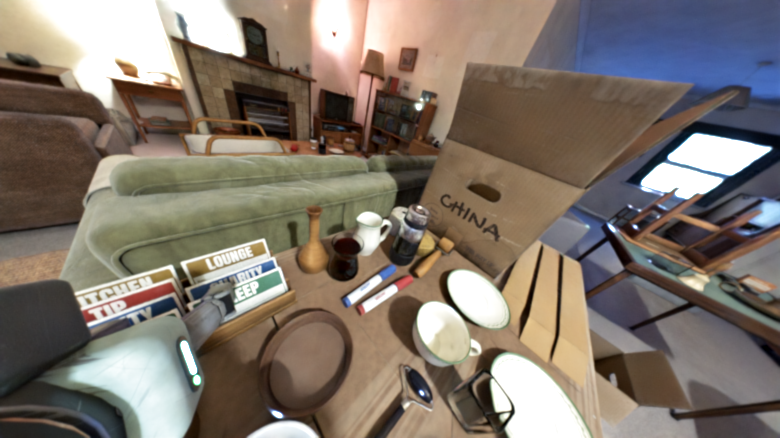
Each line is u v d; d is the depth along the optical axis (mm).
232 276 245
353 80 3391
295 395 203
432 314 301
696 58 2276
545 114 293
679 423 967
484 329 335
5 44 1430
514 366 282
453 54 2216
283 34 2236
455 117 406
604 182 4123
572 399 276
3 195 803
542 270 517
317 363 231
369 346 266
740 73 2301
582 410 267
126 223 270
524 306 407
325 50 2843
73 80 1594
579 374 306
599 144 265
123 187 303
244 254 286
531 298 434
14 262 551
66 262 380
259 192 412
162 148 1929
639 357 863
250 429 180
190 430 159
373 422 205
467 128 397
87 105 1159
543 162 325
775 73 2132
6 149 754
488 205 416
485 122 364
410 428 208
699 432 956
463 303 362
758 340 1790
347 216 567
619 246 1077
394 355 264
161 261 304
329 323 269
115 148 1115
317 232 301
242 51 2091
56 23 1507
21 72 1302
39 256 579
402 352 270
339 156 609
